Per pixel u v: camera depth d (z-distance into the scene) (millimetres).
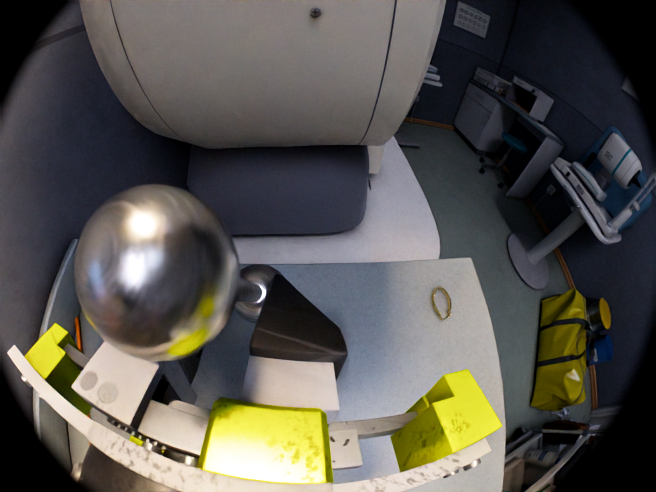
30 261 77
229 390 127
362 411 121
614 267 493
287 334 52
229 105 136
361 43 95
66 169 127
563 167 598
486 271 1105
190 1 55
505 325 886
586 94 482
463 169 1747
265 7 70
